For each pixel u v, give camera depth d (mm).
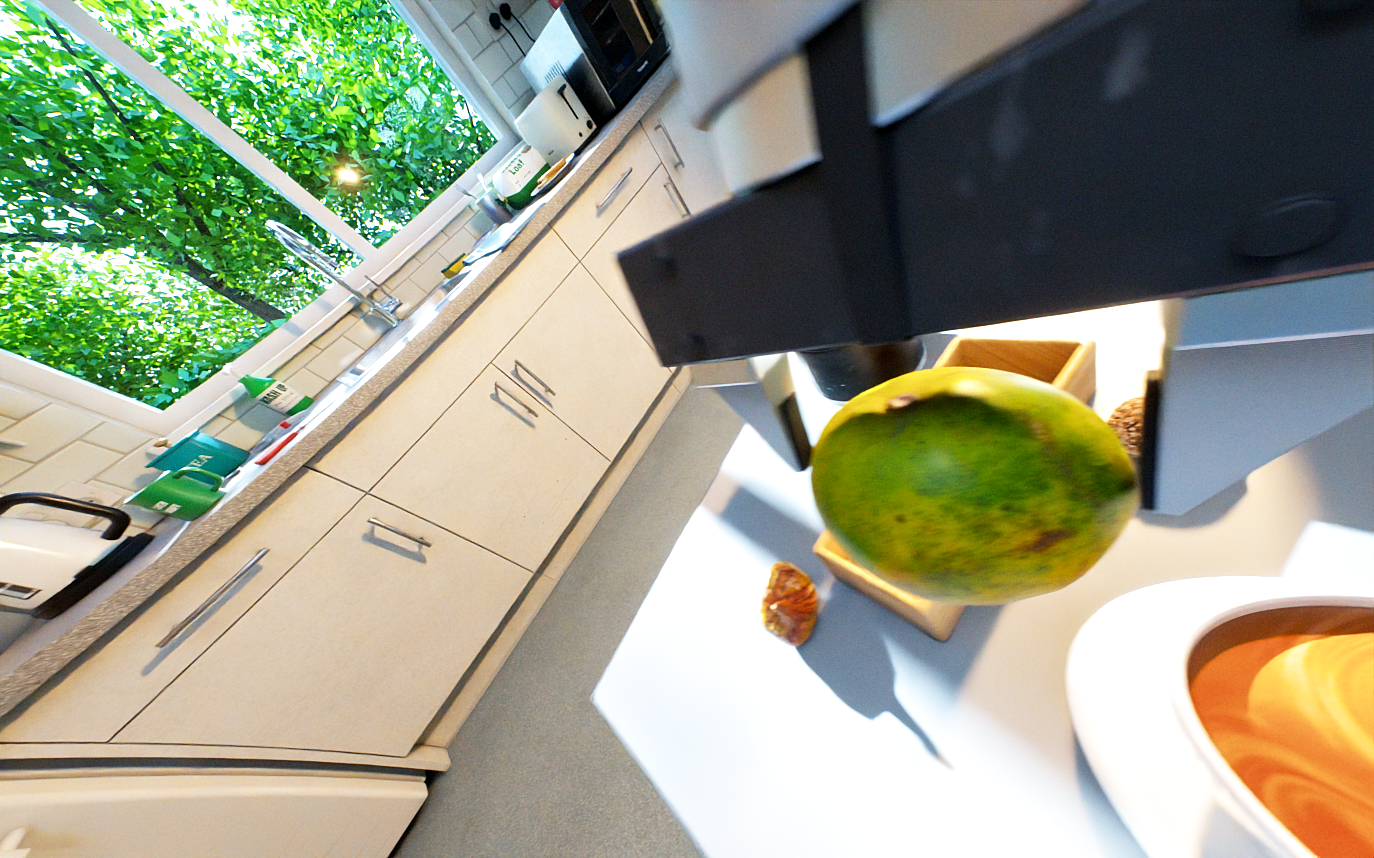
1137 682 211
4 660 1014
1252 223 63
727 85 82
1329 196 61
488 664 1487
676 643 352
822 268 95
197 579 1000
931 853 220
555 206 1333
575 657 1349
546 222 1320
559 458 1482
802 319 104
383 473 1164
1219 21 58
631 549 1490
